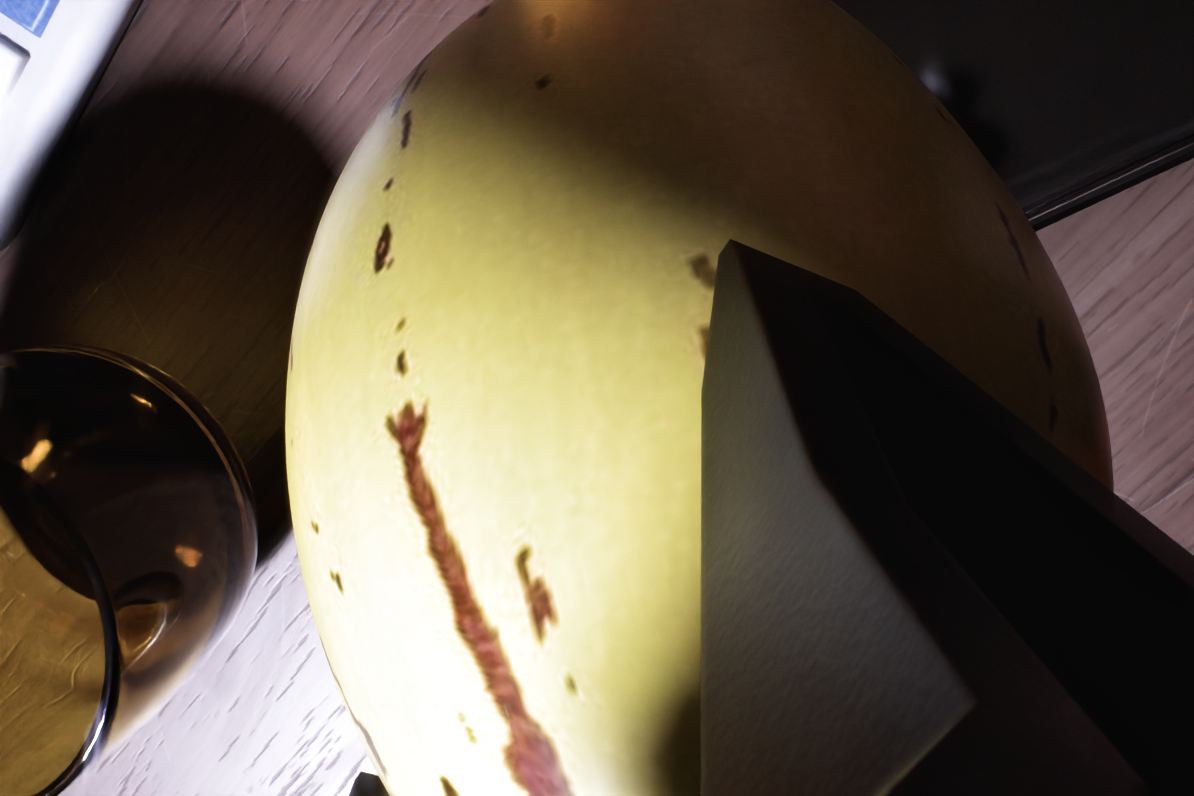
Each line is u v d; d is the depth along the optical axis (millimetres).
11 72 314
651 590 101
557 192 112
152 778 363
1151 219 300
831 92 121
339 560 116
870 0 266
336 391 117
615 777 103
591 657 102
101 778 365
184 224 331
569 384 105
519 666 104
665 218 109
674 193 110
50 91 317
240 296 333
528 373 106
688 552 101
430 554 108
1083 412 118
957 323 110
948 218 116
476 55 130
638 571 101
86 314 340
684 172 111
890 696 50
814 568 62
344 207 129
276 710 354
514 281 109
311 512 120
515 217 112
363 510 113
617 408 103
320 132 322
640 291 106
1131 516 84
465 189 116
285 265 330
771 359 80
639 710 102
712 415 86
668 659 101
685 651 101
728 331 91
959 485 89
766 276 97
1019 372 112
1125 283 303
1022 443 88
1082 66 263
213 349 337
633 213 109
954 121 134
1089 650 81
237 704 355
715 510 77
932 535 65
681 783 102
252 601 348
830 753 53
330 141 322
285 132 323
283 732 355
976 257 115
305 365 124
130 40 324
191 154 328
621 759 102
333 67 319
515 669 104
